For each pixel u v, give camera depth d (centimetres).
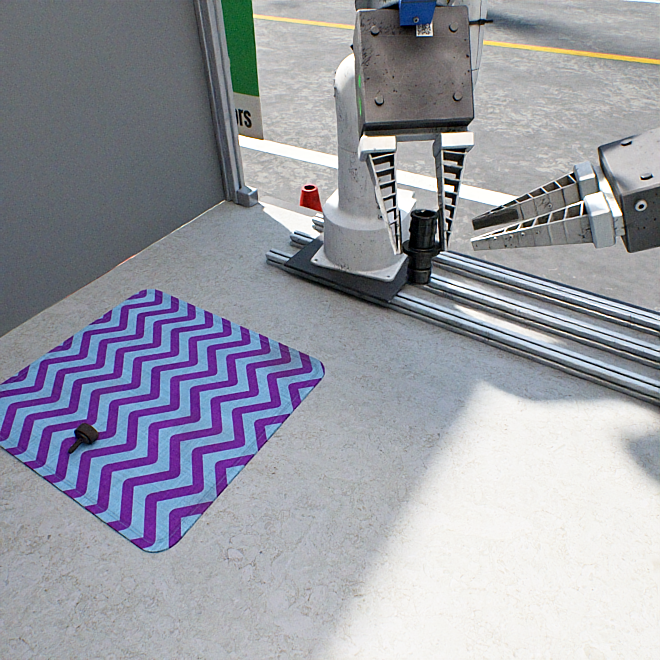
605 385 63.8
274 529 50.8
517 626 44.0
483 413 61.2
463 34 37.9
